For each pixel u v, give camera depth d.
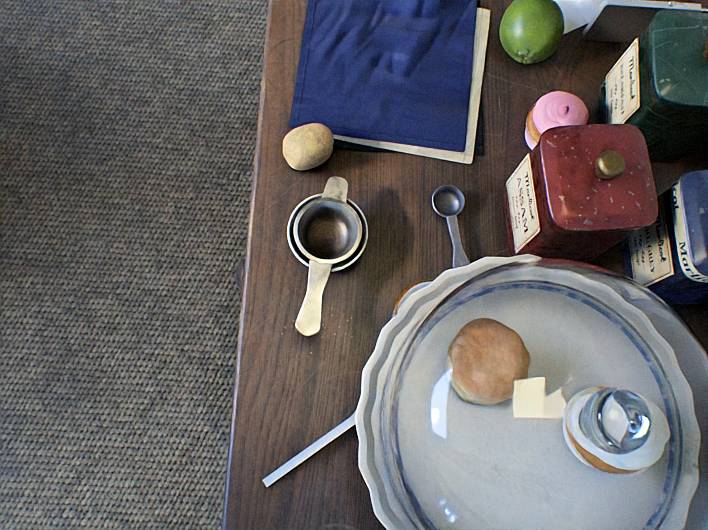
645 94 0.606
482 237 0.671
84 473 1.419
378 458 0.516
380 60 0.710
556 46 0.689
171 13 1.705
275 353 0.630
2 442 1.425
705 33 0.596
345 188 0.635
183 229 1.565
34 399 1.451
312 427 0.615
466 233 0.671
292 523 0.594
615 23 0.704
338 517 0.597
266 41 0.714
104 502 1.407
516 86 0.716
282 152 0.682
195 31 1.696
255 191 0.670
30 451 1.424
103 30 1.682
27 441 1.429
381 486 0.510
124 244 1.548
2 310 1.495
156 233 1.559
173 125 1.629
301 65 0.704
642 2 0.677
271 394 0.621
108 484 1.416
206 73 1.668
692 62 0.588
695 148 0.709
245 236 1.569
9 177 1.573
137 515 1.404
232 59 1.682
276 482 0.602
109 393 1.463
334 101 0.695
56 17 1.684
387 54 0.713
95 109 1.628
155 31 1.690
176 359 1.489
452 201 0.677
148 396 1.466
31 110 1.618
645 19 0.696
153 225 1.563
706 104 0.583
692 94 0.582
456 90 0.707
